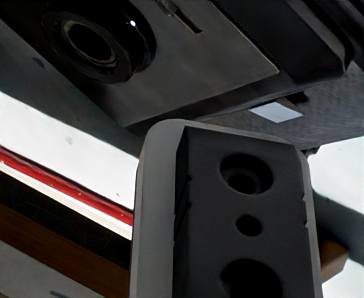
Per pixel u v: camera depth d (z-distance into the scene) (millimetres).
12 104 407
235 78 188
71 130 396
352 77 189
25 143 436
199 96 201
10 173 484
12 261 338
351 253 352
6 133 437
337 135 223
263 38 175
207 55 186
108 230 725
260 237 102
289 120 216
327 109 204
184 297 94
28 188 740
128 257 717
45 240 346
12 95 399
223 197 105
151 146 118
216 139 112
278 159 111
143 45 191
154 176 114
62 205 734
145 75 206
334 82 194
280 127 221
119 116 229
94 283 335
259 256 100
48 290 330
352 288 376
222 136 114
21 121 417
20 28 219
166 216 110
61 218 730
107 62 198
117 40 185
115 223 458
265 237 102
